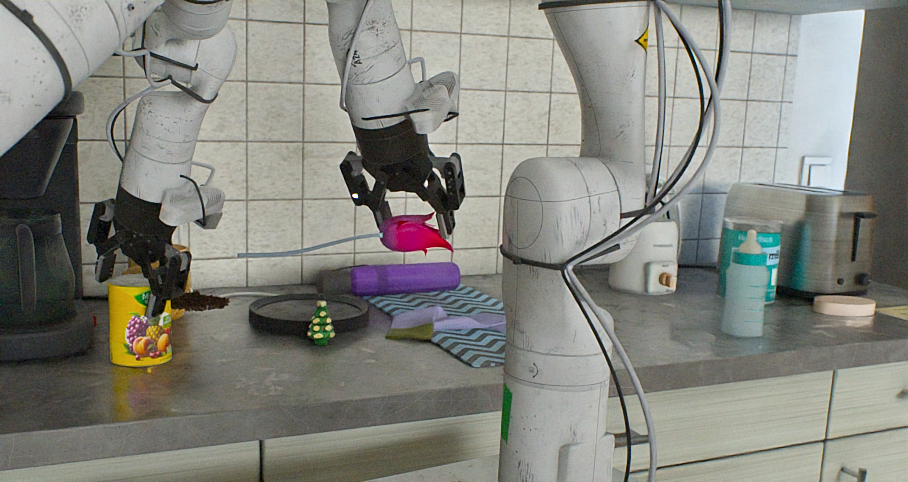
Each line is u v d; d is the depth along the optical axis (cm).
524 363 74.9
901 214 447.3
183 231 150.5
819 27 197.2
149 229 100.5
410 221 100.2
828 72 200.7
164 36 86.1
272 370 109.6
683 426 126.1
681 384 119.1
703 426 127.6
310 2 151.4
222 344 120.4
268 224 156.0
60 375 105.2
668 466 127.3
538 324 73.2
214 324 130.7
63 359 111.5
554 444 74.8
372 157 92.7
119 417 92.2
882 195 439.4
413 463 109.9
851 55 202.4
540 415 74.7
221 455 100.0
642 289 160.4
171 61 89.0
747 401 130.0
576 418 74.4
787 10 185.6
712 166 191.8
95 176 143.3
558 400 74.0
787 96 196.3
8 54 50.7
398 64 87.2
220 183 151.4
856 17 200.9
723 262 158.9
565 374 73.5
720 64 65.0
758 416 131.5
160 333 110.1
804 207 159.2
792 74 195.6
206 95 92.9
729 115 191.0
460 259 172.1
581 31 70.3
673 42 181.8
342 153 158.8
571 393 73.9
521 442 76.1
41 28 51.8
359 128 91.0
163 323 110.3
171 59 89.0
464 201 170.1
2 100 51.0
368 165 97.2
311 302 139.5
